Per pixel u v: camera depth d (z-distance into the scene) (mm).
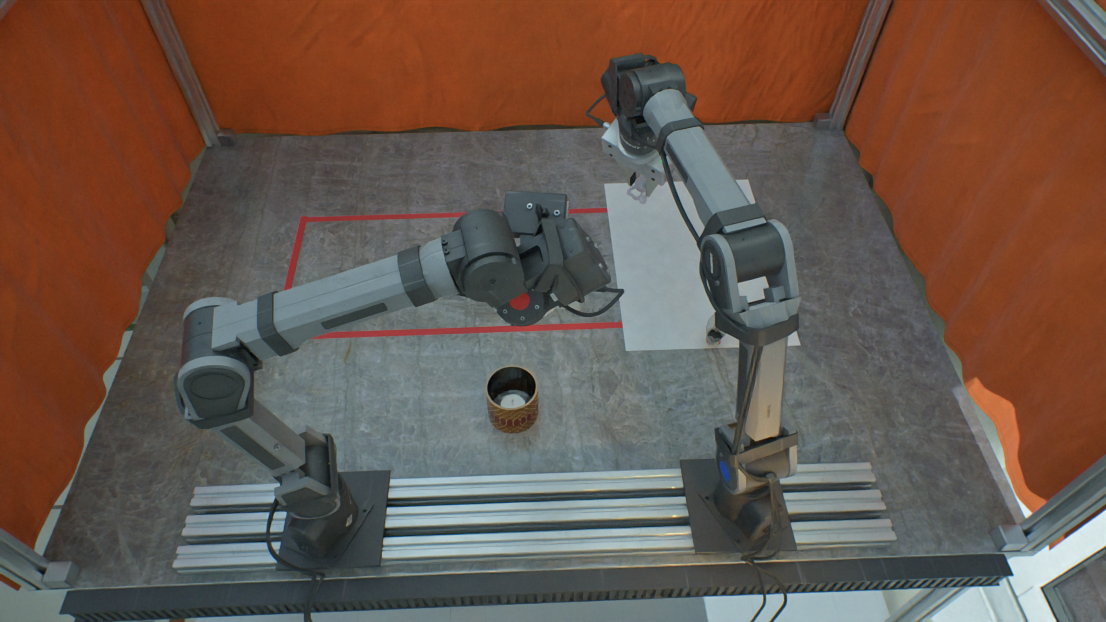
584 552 1000
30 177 1032
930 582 1028
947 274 1244
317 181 1517
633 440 1134
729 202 825
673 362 1227
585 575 1007
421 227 1431
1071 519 949
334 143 1595
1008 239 1092
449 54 1479
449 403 1178
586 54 1491
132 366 1226
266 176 1527
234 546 1001
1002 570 1010
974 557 1021
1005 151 1098
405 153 1573
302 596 991
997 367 1114
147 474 1102
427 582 1002
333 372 1217
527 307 735
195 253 1389
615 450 1124
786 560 1018
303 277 1350
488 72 1515
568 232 704
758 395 846
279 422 836
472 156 1566
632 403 1176
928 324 1275
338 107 1573
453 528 1034
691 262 1369
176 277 1351
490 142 1595
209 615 1014
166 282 1343
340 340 1258
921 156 1331
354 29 1436
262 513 1030
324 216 1451
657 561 1016
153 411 1171
